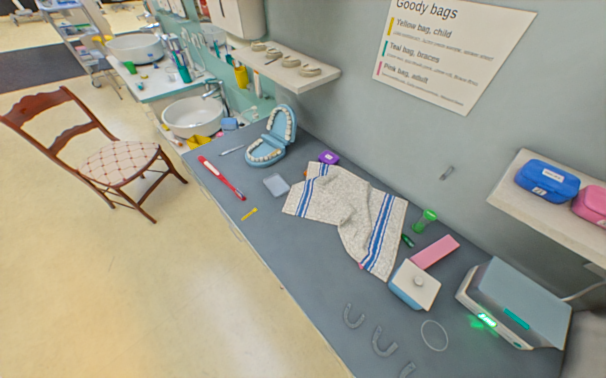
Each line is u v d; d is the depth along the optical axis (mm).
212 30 1261
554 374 503
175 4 1281
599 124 389
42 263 1391
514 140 492
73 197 1737
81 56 2711
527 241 585
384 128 739
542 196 386
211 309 1244
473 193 626
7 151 2071
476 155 567
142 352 1110
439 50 506
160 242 1504
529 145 477
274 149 969
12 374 1044
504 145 511
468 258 682
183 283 1333
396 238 703
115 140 1524
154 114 1491
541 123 444
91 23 2906
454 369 504
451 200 692
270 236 715
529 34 394
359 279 632
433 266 662
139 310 1232
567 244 347
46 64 3399
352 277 635
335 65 753
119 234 1536
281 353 1121
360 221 733
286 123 938
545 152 463
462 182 634
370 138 809
